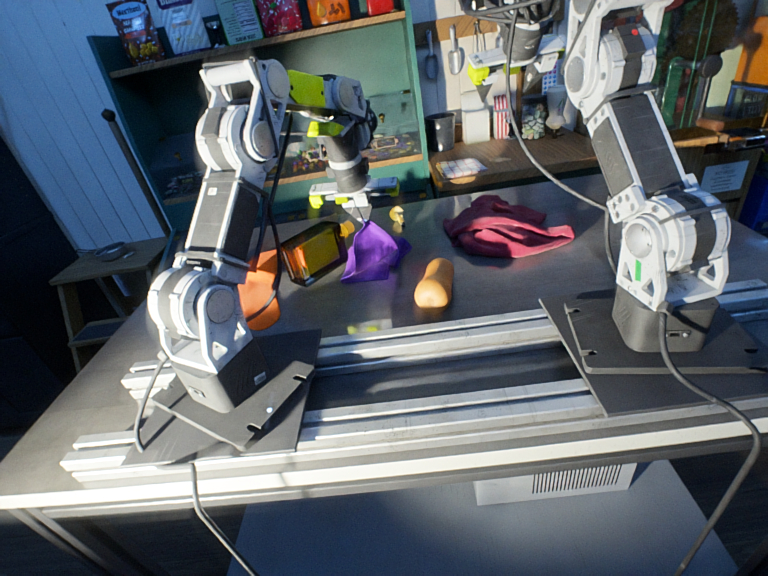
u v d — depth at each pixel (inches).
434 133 57.50
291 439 16.32
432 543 37.82
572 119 62.13
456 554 36.66
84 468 17.66
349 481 18.62
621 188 16.01
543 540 36.40
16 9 51.33
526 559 35.33
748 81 55.71
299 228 40.99
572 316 19.34
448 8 53.49
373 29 54.13
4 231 58.81
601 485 38.35
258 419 17.07
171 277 16.02
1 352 60.70
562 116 53.13
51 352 63.81
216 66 18.29
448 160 54.60
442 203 40.32
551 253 28.73
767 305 19.67
